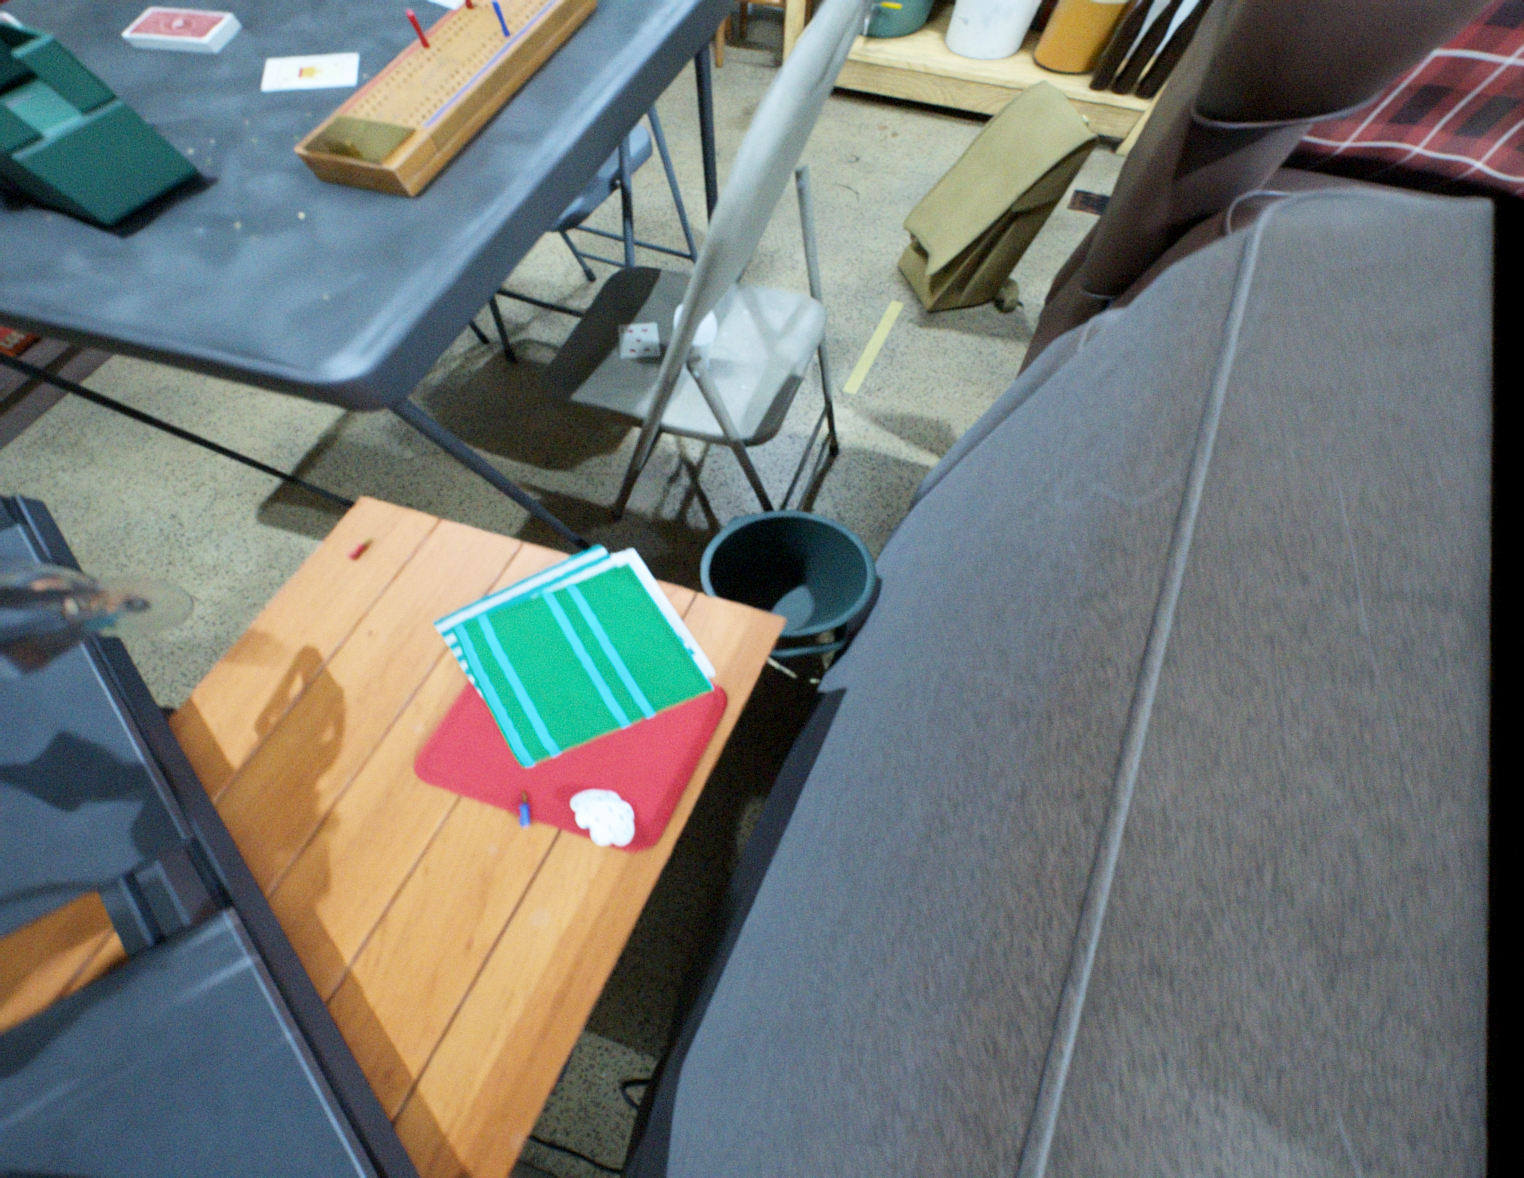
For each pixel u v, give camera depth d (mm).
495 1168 247
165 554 998
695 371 422
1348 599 164
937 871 219
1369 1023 122
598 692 318
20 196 330
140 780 265
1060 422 341
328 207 327
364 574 353
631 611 340
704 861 818
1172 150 529
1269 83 408
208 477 1058
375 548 359
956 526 461
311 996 266
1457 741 138
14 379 1041
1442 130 656
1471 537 159
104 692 280
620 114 390
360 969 275
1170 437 228
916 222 1108
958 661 308
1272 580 176
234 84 371
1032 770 196
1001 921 175
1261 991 131
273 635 338
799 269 1263
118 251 313
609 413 582
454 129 336
